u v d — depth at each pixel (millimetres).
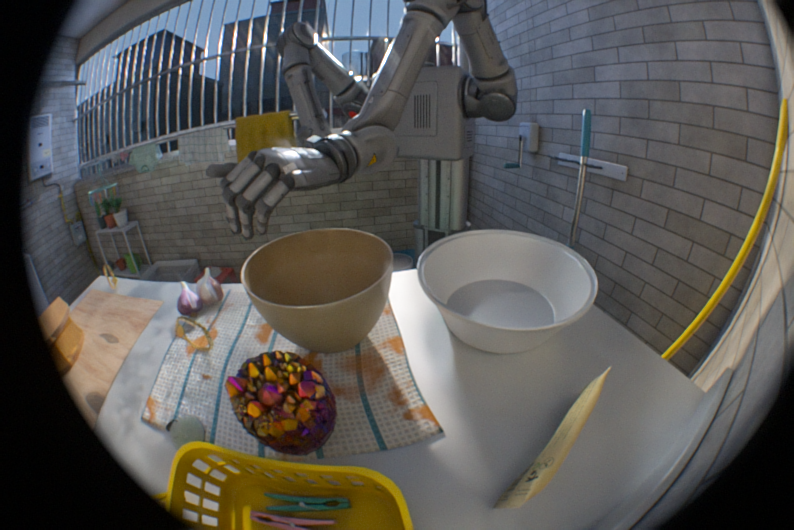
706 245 364
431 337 300
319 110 517
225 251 1481
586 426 140
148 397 89
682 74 370
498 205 1475
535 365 239
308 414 124
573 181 898
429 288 284
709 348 275
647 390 149
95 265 877
